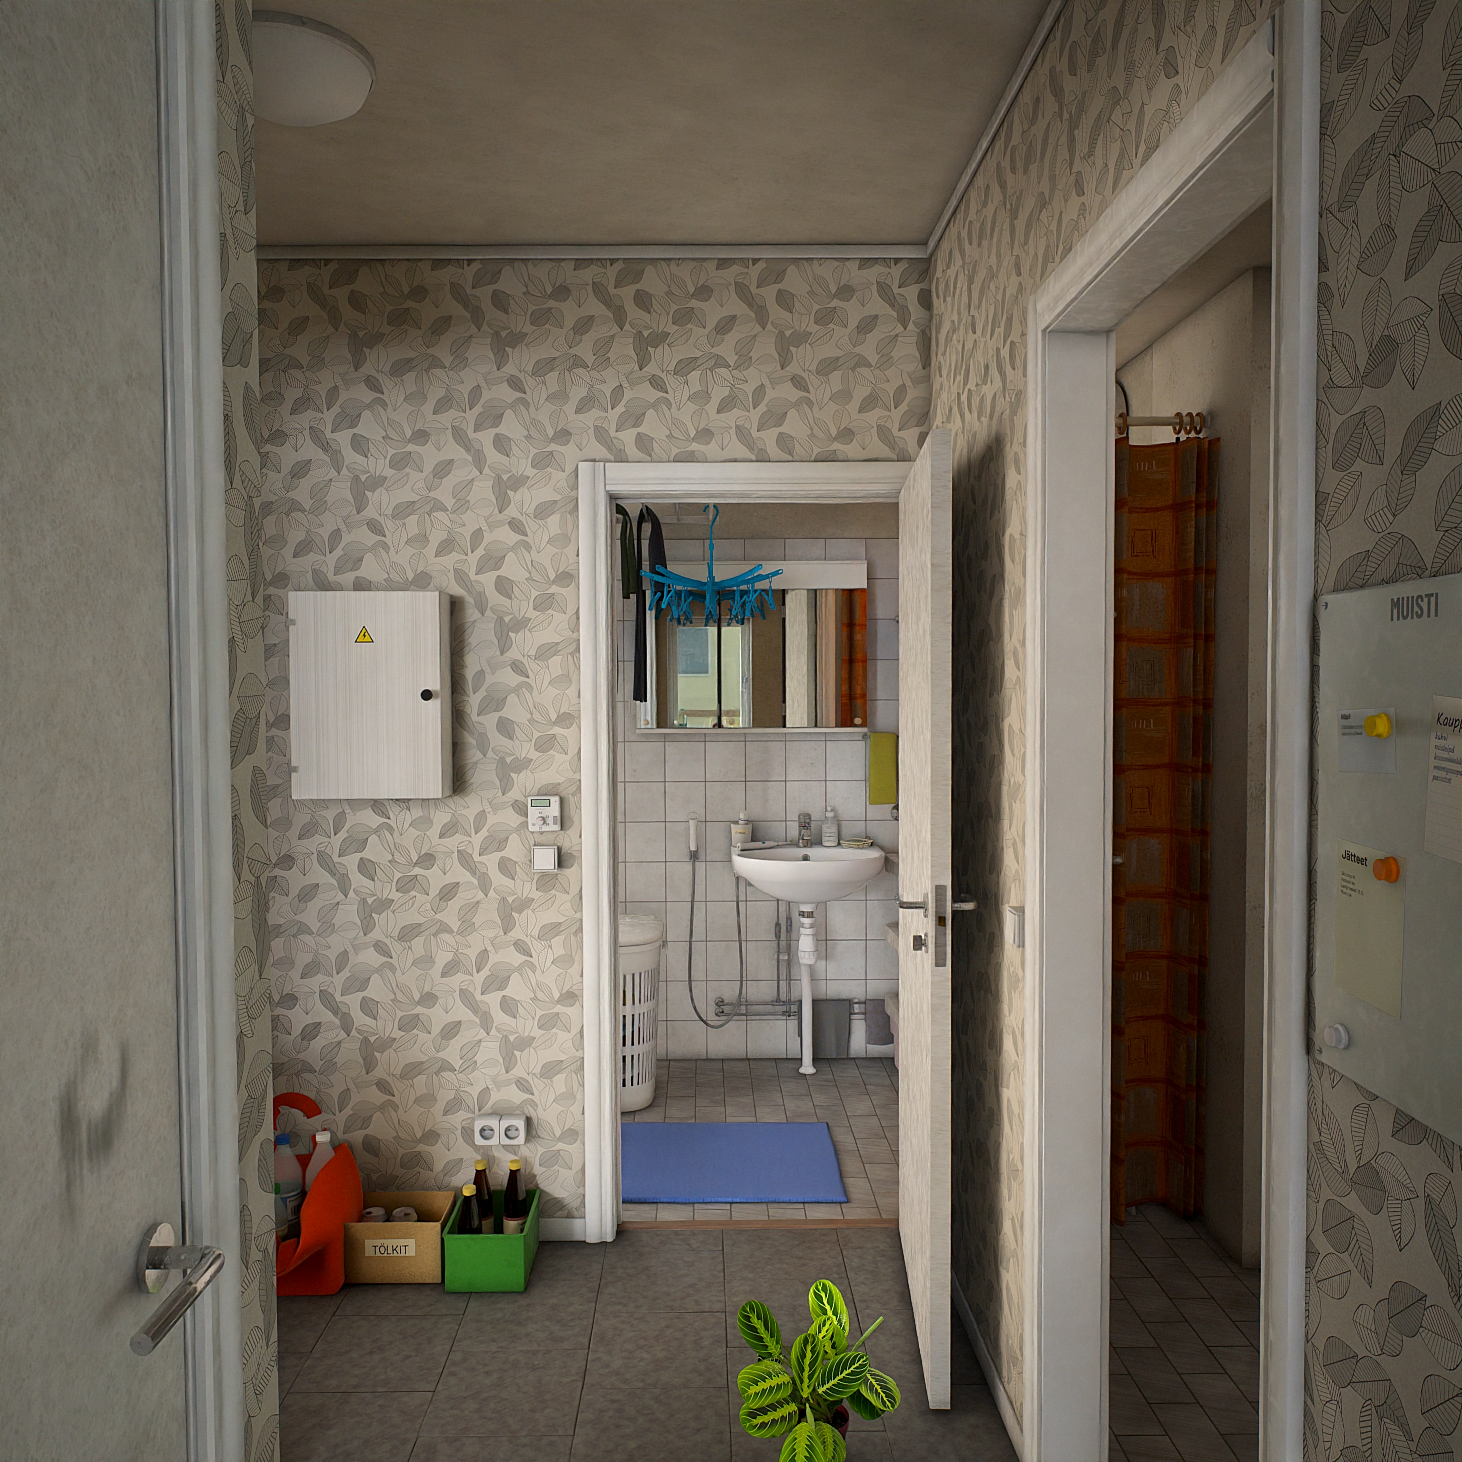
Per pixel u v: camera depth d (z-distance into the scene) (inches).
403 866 121.54
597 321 119.79
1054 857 80.99
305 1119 122.37
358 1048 122.17
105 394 33.88
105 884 33.72
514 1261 112.33
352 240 117.59
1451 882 36.54
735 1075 174.84
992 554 95.08
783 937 182.16
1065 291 74.37
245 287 44.18
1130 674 125.31
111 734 34.11
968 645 103.81
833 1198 131.61
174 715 38.06
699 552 179.90
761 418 120.32
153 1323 32.14
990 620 95.86
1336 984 43.17
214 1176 39.93
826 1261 118.25
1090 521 80.20
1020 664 86.93
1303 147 44.75
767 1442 89.94
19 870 29.48
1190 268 113.18
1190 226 61.42
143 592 36.12
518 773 121.33
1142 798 126.29
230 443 42.68
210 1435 39.41
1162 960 127.16
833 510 180.13
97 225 33.49
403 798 116.27
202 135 39.02
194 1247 36.34
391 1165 122.64
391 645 115.65
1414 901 38.44
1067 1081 81.55
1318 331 44.80
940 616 90.91
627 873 181.53
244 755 43.81
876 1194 133.66
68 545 31.85
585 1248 121.31
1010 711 89.83
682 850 181.49
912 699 106.67
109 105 34.21
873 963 182.44
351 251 118.81
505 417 120.03
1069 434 79.97
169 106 37.76
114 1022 34.18
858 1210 129.61
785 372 120.18
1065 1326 82.17
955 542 108.86
